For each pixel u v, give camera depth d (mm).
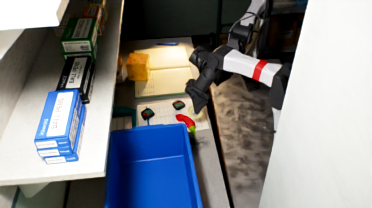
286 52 3385
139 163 1208
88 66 848
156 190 1118
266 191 736
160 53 1780
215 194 1109
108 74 900
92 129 737
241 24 1367
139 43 1886
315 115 465
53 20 432
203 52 1145
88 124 750
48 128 640
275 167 658
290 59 3284
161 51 1796
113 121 1378
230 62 1059
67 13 1193
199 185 1137
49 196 981
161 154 1214
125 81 1607
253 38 1565
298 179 546
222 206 1075
